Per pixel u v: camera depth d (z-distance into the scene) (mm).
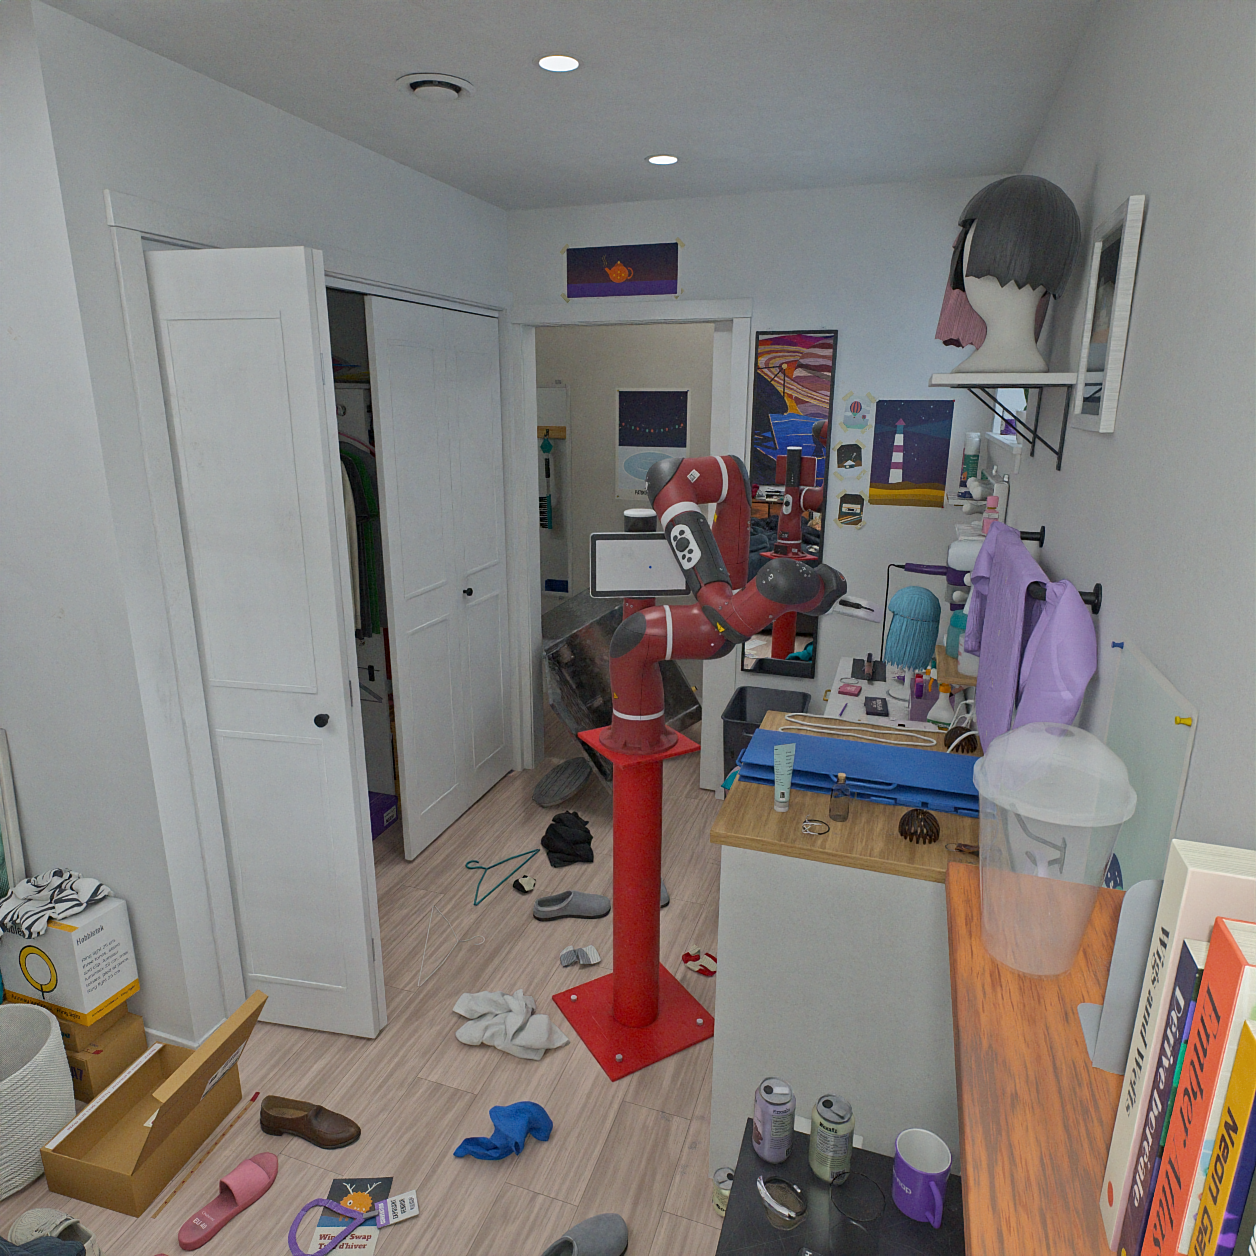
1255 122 738
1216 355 780
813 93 2086
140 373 1873
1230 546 703
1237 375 724
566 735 4471
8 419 1883
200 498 2000
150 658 1983
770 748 2011
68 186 1694
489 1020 2372
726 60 1882
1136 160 1172
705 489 1814
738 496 1849
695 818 3598
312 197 2358
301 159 2304
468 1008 2423
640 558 2064
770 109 2204
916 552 3240
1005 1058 510
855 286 3076
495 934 2820
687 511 1726
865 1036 1717
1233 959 290
